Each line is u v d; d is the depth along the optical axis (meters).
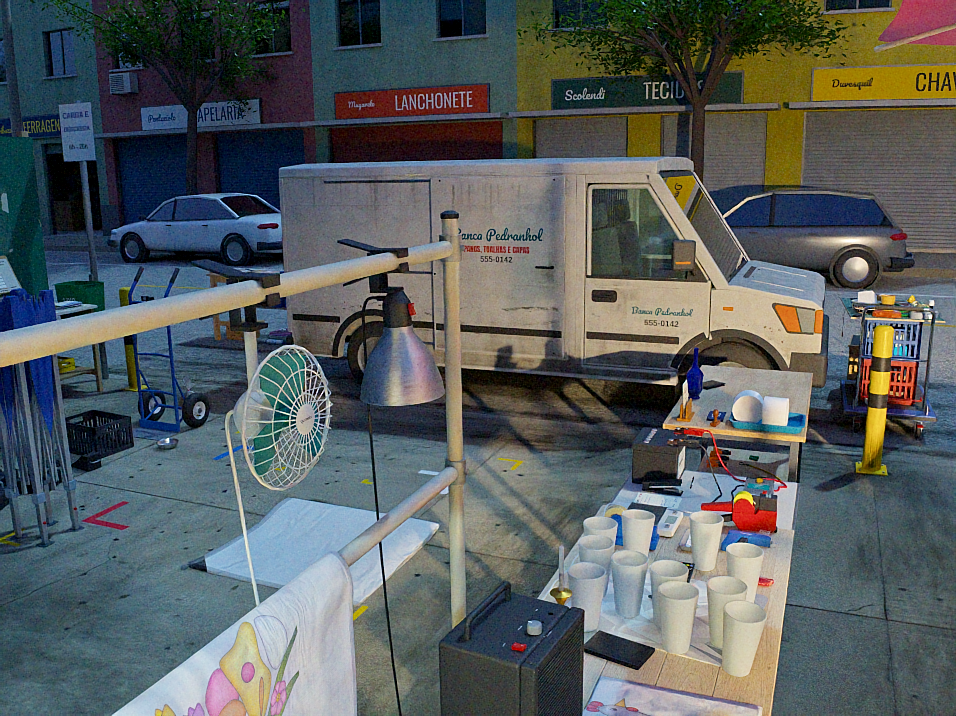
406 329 1.255
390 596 3.691
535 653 1.271
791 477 3.557
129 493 4.917
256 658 0.953
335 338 7.014
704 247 5.711
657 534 2.462
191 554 4.117
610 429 5.996
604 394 6.918
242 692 0.926
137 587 3.784
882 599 3.559
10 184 6.976
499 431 5.995
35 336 0.673
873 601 3.545
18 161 7.029
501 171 6.160
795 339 5.596
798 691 2.945
